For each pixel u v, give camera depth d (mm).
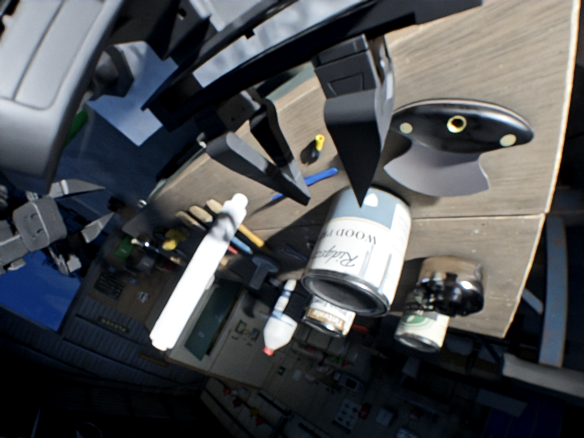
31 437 3671
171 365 8478
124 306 7207
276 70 69
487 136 94
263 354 6556
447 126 108
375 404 4039
